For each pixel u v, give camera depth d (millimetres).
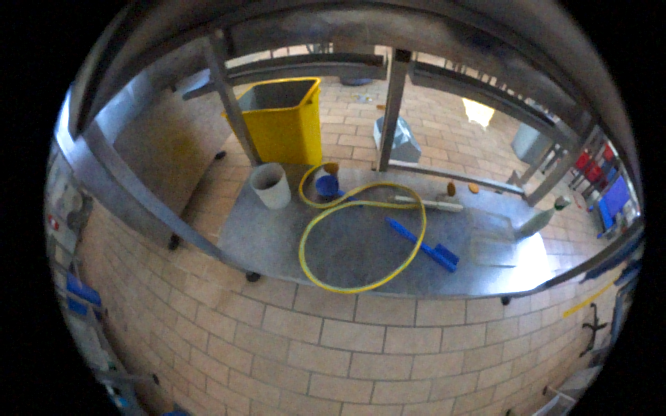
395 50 346
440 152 1184
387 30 298
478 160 1162
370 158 1139
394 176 674
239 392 475
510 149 1280
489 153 1216
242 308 697
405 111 1455
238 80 446
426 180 665
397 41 319
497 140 1330
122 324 464
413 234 557
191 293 705
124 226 889
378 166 758
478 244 530
